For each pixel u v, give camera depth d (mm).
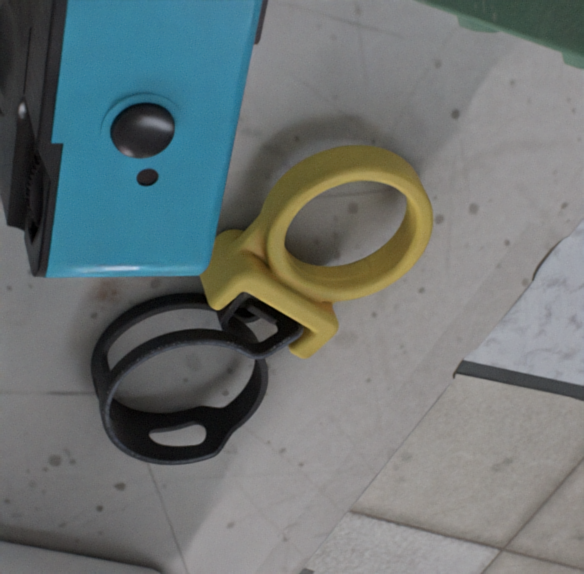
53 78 241
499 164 353
